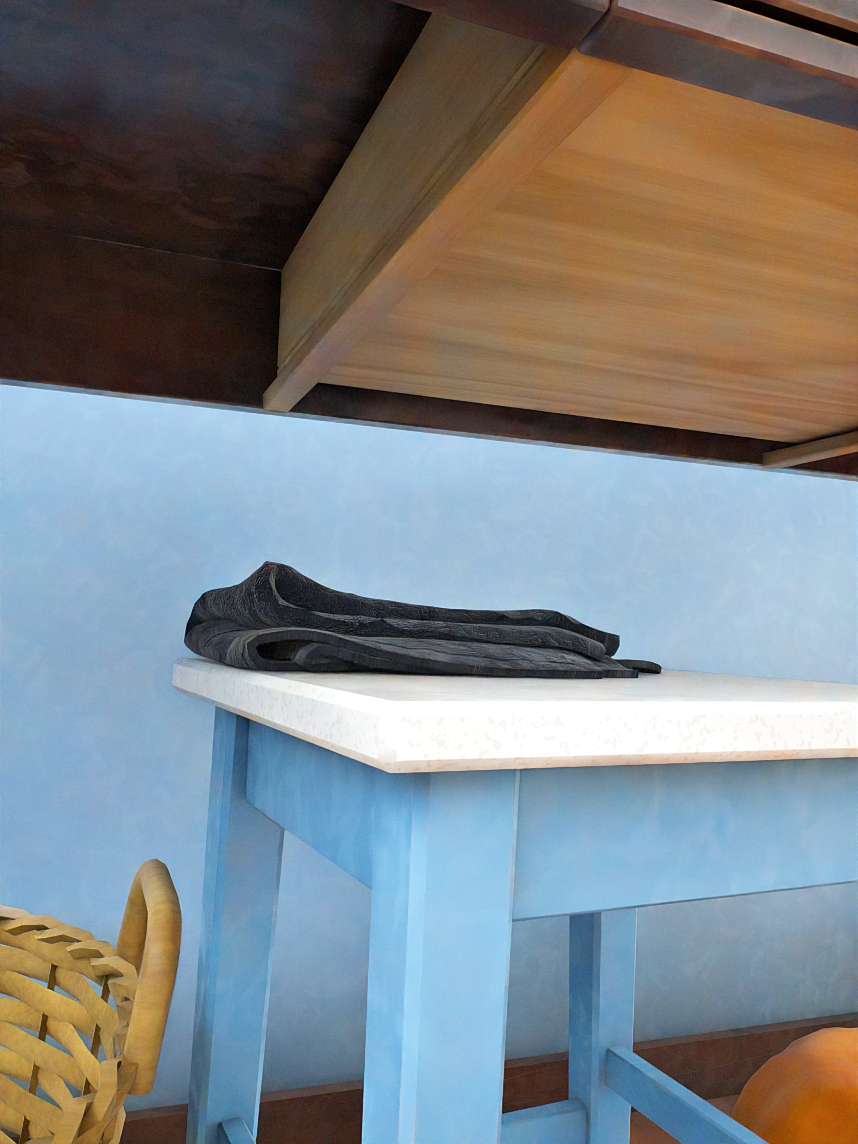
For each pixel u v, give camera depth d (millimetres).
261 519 846
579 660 460
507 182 323
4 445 774
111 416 804
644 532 985
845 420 710
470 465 919
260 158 521
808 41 254
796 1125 618
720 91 265
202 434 830
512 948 915
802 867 365
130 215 600
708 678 509
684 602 999
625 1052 603
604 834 326
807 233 389
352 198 476
